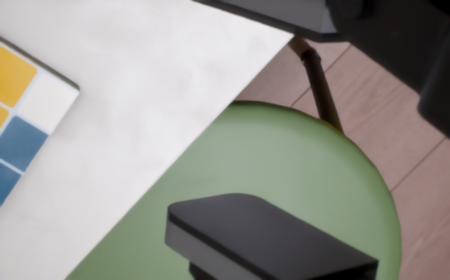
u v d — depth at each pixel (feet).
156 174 1.638
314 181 2.742
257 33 1.572
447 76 0.406
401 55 0.447
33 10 1.508
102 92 1.573
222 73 1.589
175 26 1.549
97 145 1.605
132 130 1.603
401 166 4.468
